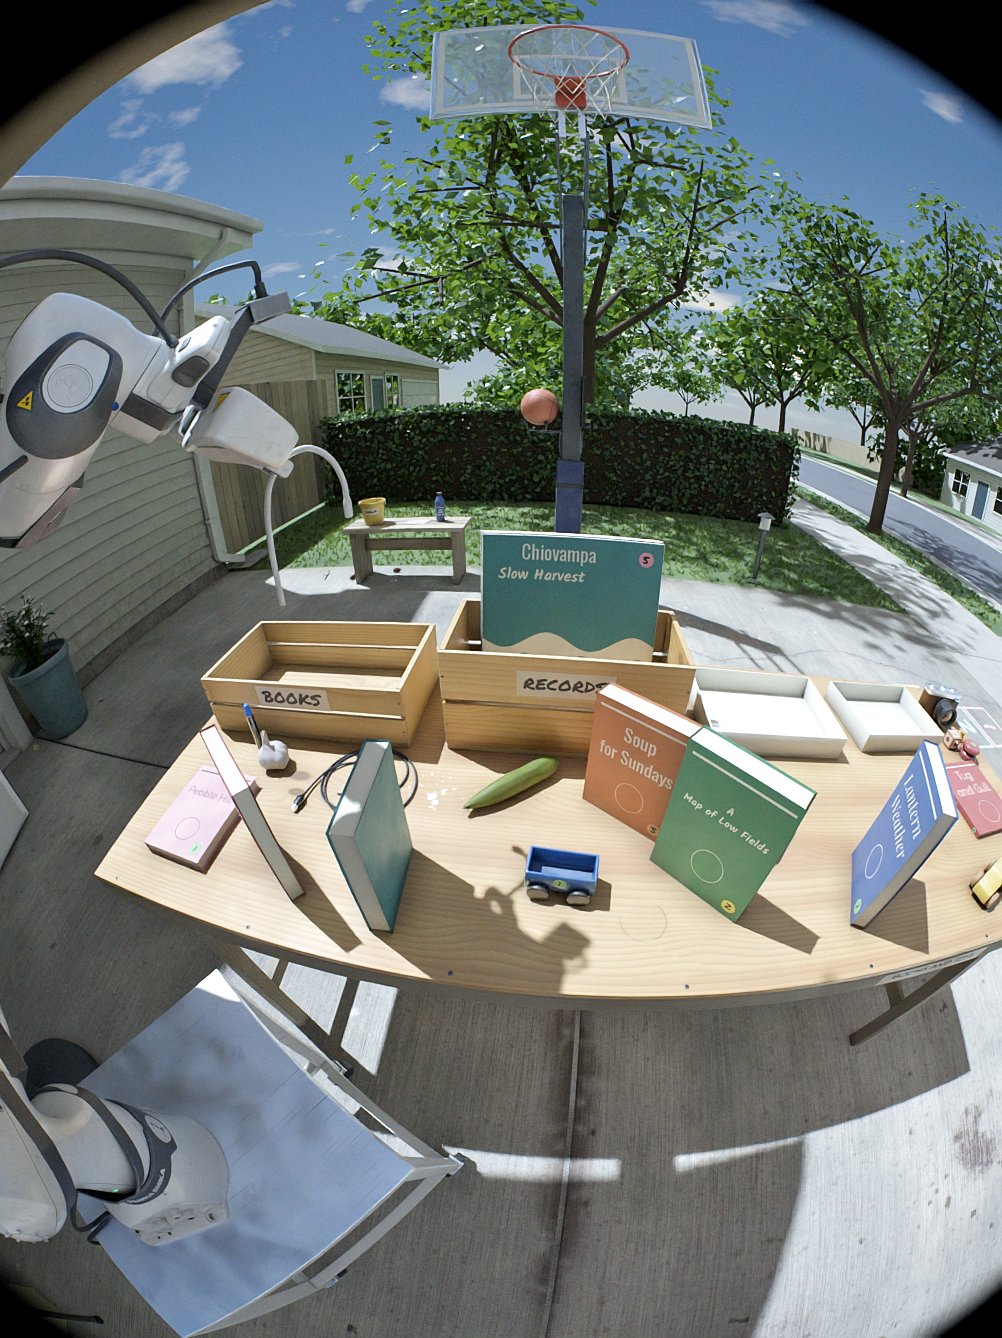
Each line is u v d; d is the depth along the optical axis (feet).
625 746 2.017
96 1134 0.552
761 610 10.091
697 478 16.825
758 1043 3.067
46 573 6.292
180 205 4.368
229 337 0.972
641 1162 2.373
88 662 7.872
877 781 2.351
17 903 3.605
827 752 2.519
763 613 9.959
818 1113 2.372
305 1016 3.336
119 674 8.147
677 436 15.970
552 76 2.248
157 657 8.654
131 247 4.794
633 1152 2.455
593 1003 1.606
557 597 2.676
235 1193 0.900
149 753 6.163
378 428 17.026
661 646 2.846
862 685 2.975
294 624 3.189
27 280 2.855
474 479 17.971
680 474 16.857
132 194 3.048
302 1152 1.120
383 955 1.690
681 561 12.478
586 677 2.310
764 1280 1.173
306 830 2.199
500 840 2.177
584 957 1.687
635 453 16.665
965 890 1.612
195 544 11.060
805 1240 1.382
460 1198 2.190
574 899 1.850
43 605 6.370
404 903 1.894
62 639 6.334
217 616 10.155
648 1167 2.328
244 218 6.385
